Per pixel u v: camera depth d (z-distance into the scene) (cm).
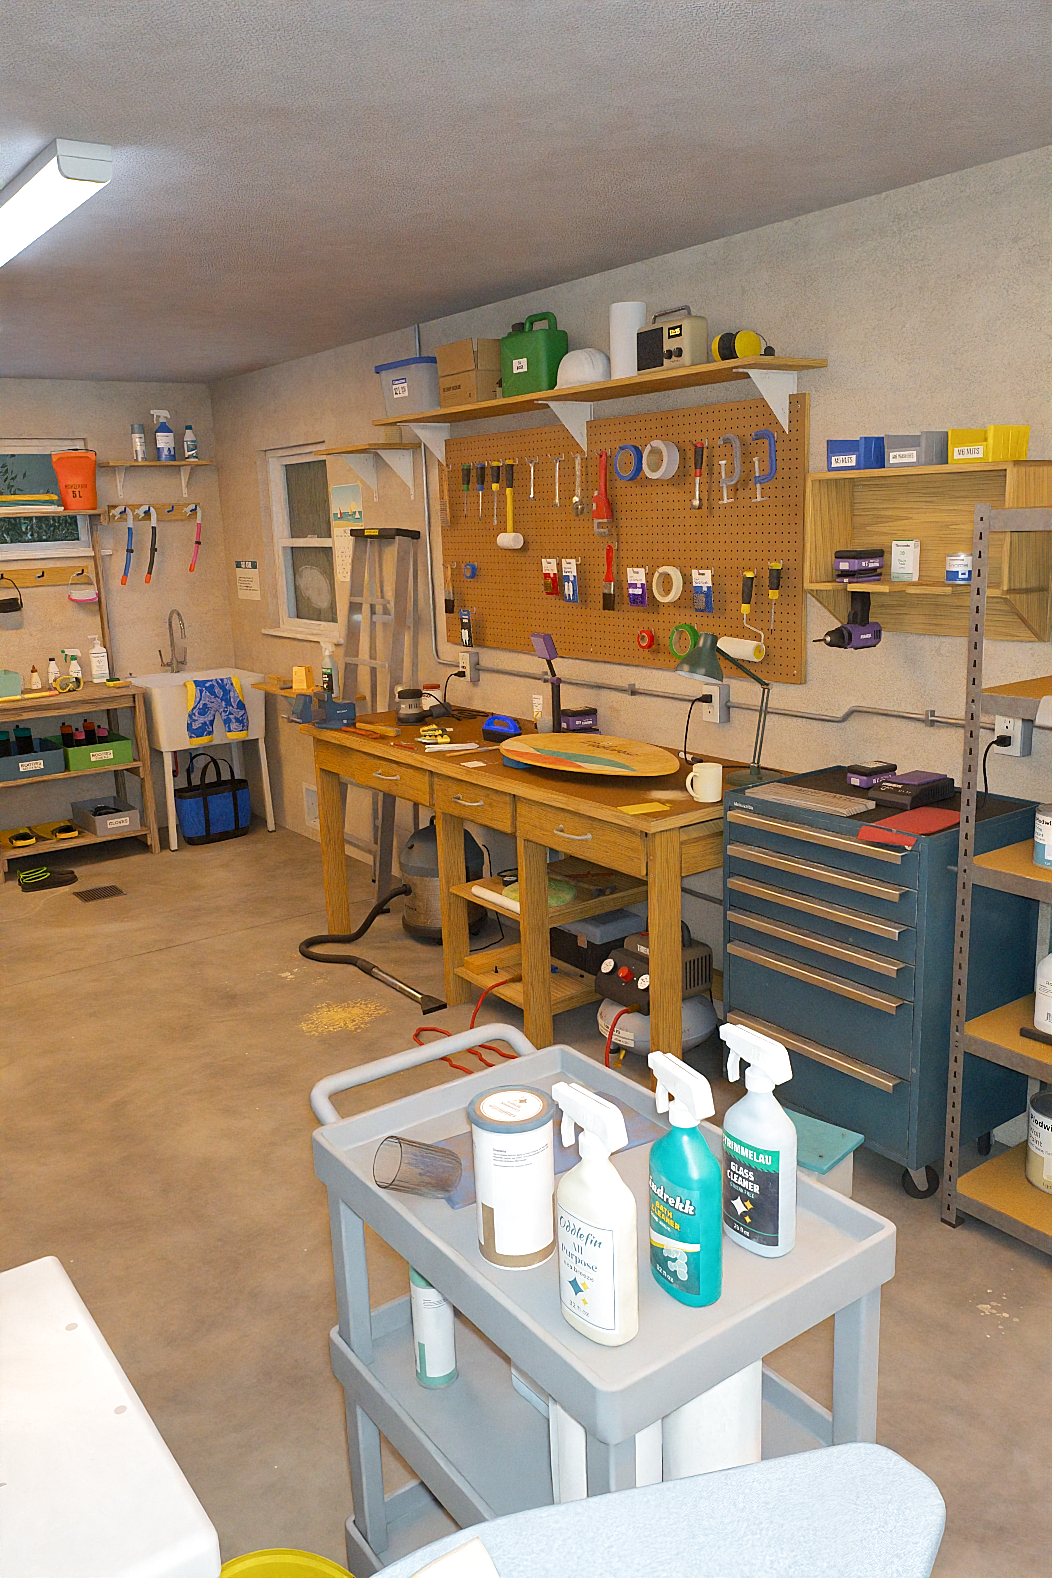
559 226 327.0
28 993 451.5
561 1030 401.5
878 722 332.2
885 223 305.0
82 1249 290.1
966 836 264.5
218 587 688.0
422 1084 367.3
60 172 238.5
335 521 571.4
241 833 663.0
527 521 444.1
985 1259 273.0
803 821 297.5
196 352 541.5
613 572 409.3
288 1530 207.2
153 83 209.2
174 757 684.1
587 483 412.8
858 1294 138.0
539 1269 142.3
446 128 239.9
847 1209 146.2
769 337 341.3
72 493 614.9
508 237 337.7
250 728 650.7
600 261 375.7
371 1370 172.9
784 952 310.2
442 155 257.9
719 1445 139.2
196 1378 244.9
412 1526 186.3
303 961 473.2
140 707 617.9
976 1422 225.3
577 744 383.1
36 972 472.6
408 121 234.7
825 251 321.2
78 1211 306.3
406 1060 185.5
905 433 310.3
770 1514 99.4
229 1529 207.9
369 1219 155.7
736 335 321.7
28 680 636.2
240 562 670.0
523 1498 149.5
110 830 621.8
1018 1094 308.6
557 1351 122.6
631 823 318.9
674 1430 140.7
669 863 322.4
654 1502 101.0
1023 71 220.2
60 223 302.8
